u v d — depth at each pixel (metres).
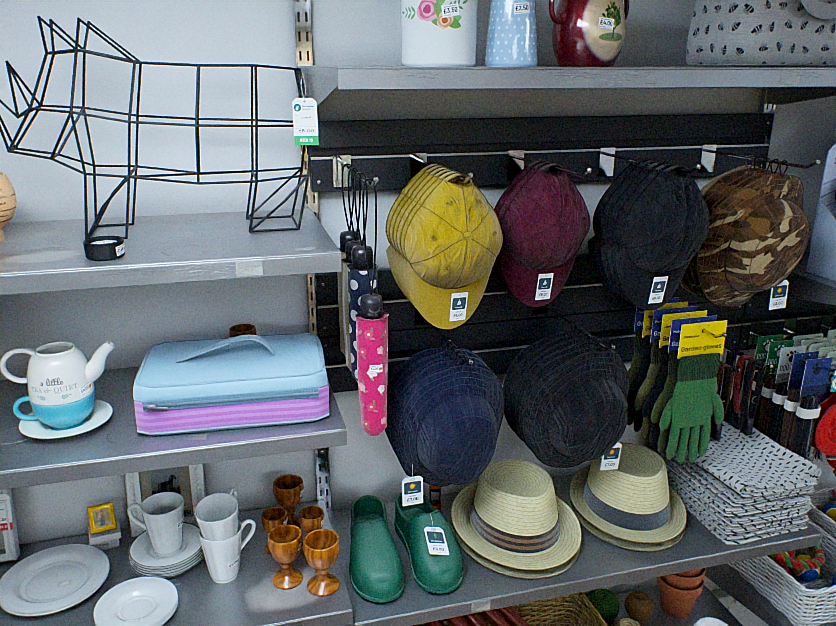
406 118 1.385
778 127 1.609
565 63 1.202
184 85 1.265
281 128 1.330
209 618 1.242
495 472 1.513
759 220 1.345
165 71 1.250
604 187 1.542
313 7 1.281
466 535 1.469
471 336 1.532
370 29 1.317
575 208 1.274
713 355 1.399
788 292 1.571
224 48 1.263
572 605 1.775
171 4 1.221
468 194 1.145
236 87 1.288
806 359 1.579
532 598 1.368
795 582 1.633
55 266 0.978
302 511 1.412
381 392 1.207
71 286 0.974
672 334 1.407
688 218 1.241
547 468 1.735
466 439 1.255
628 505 1.483
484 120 1.393
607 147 1.478
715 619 1.641
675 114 1.532
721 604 1.868
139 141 1.274
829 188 1.499
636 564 1.428
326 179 1.349
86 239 1.021
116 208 1.298
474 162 1.414
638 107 1.505
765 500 1.477
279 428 1.150
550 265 1.336
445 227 1.139
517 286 1.366
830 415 1.605
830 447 1.637
